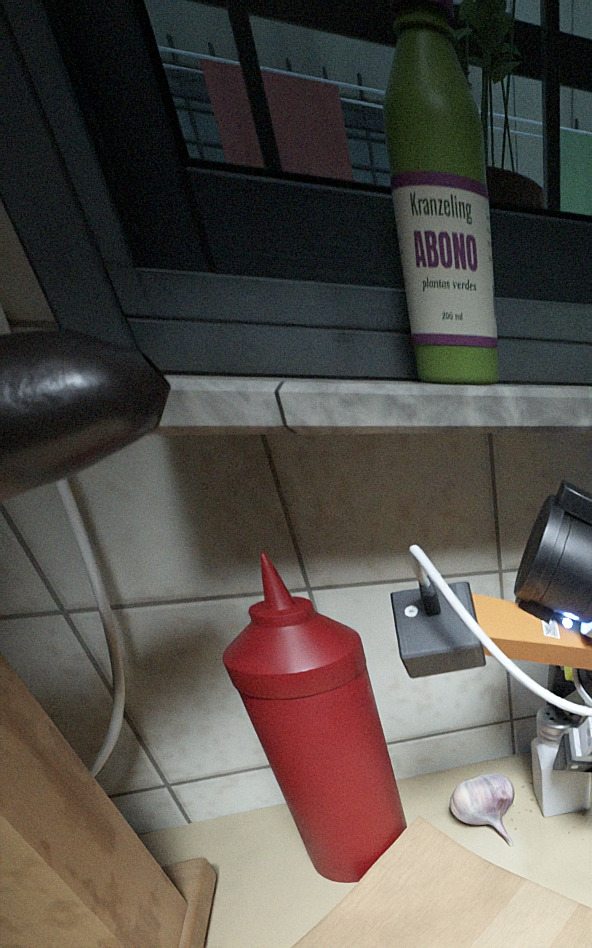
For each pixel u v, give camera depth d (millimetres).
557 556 269
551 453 411
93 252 265
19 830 229
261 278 293
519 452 402
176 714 413
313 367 321
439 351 292
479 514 416
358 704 344
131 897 298
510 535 435
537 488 422
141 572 354
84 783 282
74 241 261
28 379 176
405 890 402
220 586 376
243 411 256
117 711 361
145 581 358
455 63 241
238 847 441
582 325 362
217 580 373
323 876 415
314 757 340
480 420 297
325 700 323
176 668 395
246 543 368
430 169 250
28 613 343
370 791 378
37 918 253
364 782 370
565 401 308
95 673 376
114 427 193
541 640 297
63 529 327
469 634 270
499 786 446
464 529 418
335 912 385
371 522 390
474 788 436
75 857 260
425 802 494
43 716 263
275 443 343
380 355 330
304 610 313
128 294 277
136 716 402
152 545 348
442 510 404
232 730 436
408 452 375
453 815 480
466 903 398
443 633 269
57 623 352
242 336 302
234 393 251
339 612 417
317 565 392
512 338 353
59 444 186
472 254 272
